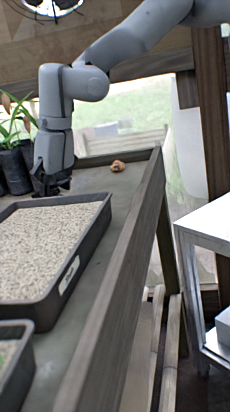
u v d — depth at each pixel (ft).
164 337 5.144
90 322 1.458
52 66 2.575
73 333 1.596
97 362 1.339
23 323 1.388
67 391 1.168
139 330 3.877
